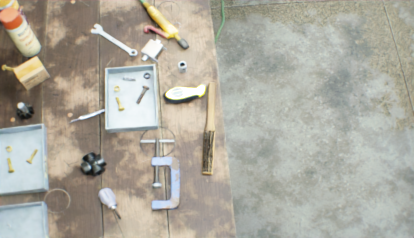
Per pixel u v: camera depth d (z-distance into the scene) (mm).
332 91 2546
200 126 1529
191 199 1447
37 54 1637
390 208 2316
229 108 2524
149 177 1475
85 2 1707
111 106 1557
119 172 1482
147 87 1557
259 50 2642
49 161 1499
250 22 2706
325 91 2547
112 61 1619
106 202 1419
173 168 1464
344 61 2608
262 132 2474
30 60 1560
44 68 1574
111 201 1420
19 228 1421
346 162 2406
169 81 1587
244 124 2491
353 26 2686
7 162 1488
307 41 2656
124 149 1508
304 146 2442
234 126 2489
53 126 1540
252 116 2506
